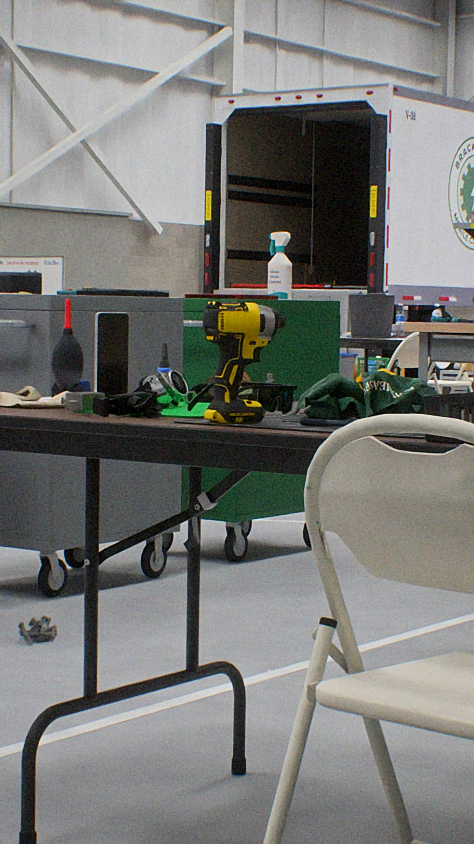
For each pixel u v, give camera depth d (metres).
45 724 2.974
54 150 30.219
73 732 3.784
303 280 24.412
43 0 30.463
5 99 29.814
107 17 31.898
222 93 34.715
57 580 5.519
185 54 33.922
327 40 37.938
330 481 2.176
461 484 2.018
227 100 22.478
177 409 3.040
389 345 10.638
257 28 35.771
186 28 33.905
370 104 21.269
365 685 2.236
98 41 31.789
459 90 41.859
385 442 2.452
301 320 6.508
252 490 6.304
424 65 41.494
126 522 5.720
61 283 11.048
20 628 4.808
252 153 23.244
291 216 24.083
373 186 21.071
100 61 31.587
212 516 6.281
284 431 2.600
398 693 2.197
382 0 39.809
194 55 33.333
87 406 2.962
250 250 23.323
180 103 33.861
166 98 33.455
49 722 2.983
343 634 2.309
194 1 34.036
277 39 36.199
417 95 21.680
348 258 25.403
